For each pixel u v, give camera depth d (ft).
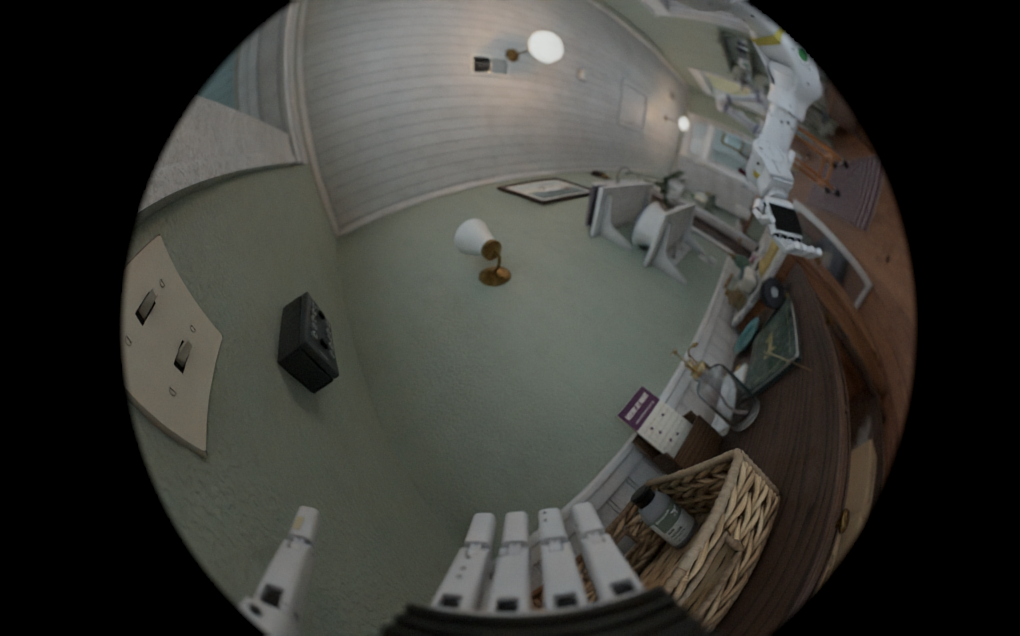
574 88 4.536
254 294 0.500
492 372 1.829
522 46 2.809
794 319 0.816
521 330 2.118
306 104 1.449
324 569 0.182
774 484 0.356
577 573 0.171
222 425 0.170
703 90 5.647
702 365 1.115
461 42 2.182
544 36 2.015
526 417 1.588
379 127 2.888
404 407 1.592
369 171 3.429
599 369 1.852
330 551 0.252
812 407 0.369
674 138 9.782
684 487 0.717
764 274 1.575
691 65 3.611
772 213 0.662
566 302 2.374
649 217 2.628
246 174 0.394
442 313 2.248
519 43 2.703
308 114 1.651
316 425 0.631
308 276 1.305
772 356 0.906
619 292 2.512
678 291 2.595
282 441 0.381
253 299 0.486
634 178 7.660
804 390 0.479
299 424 0.520
